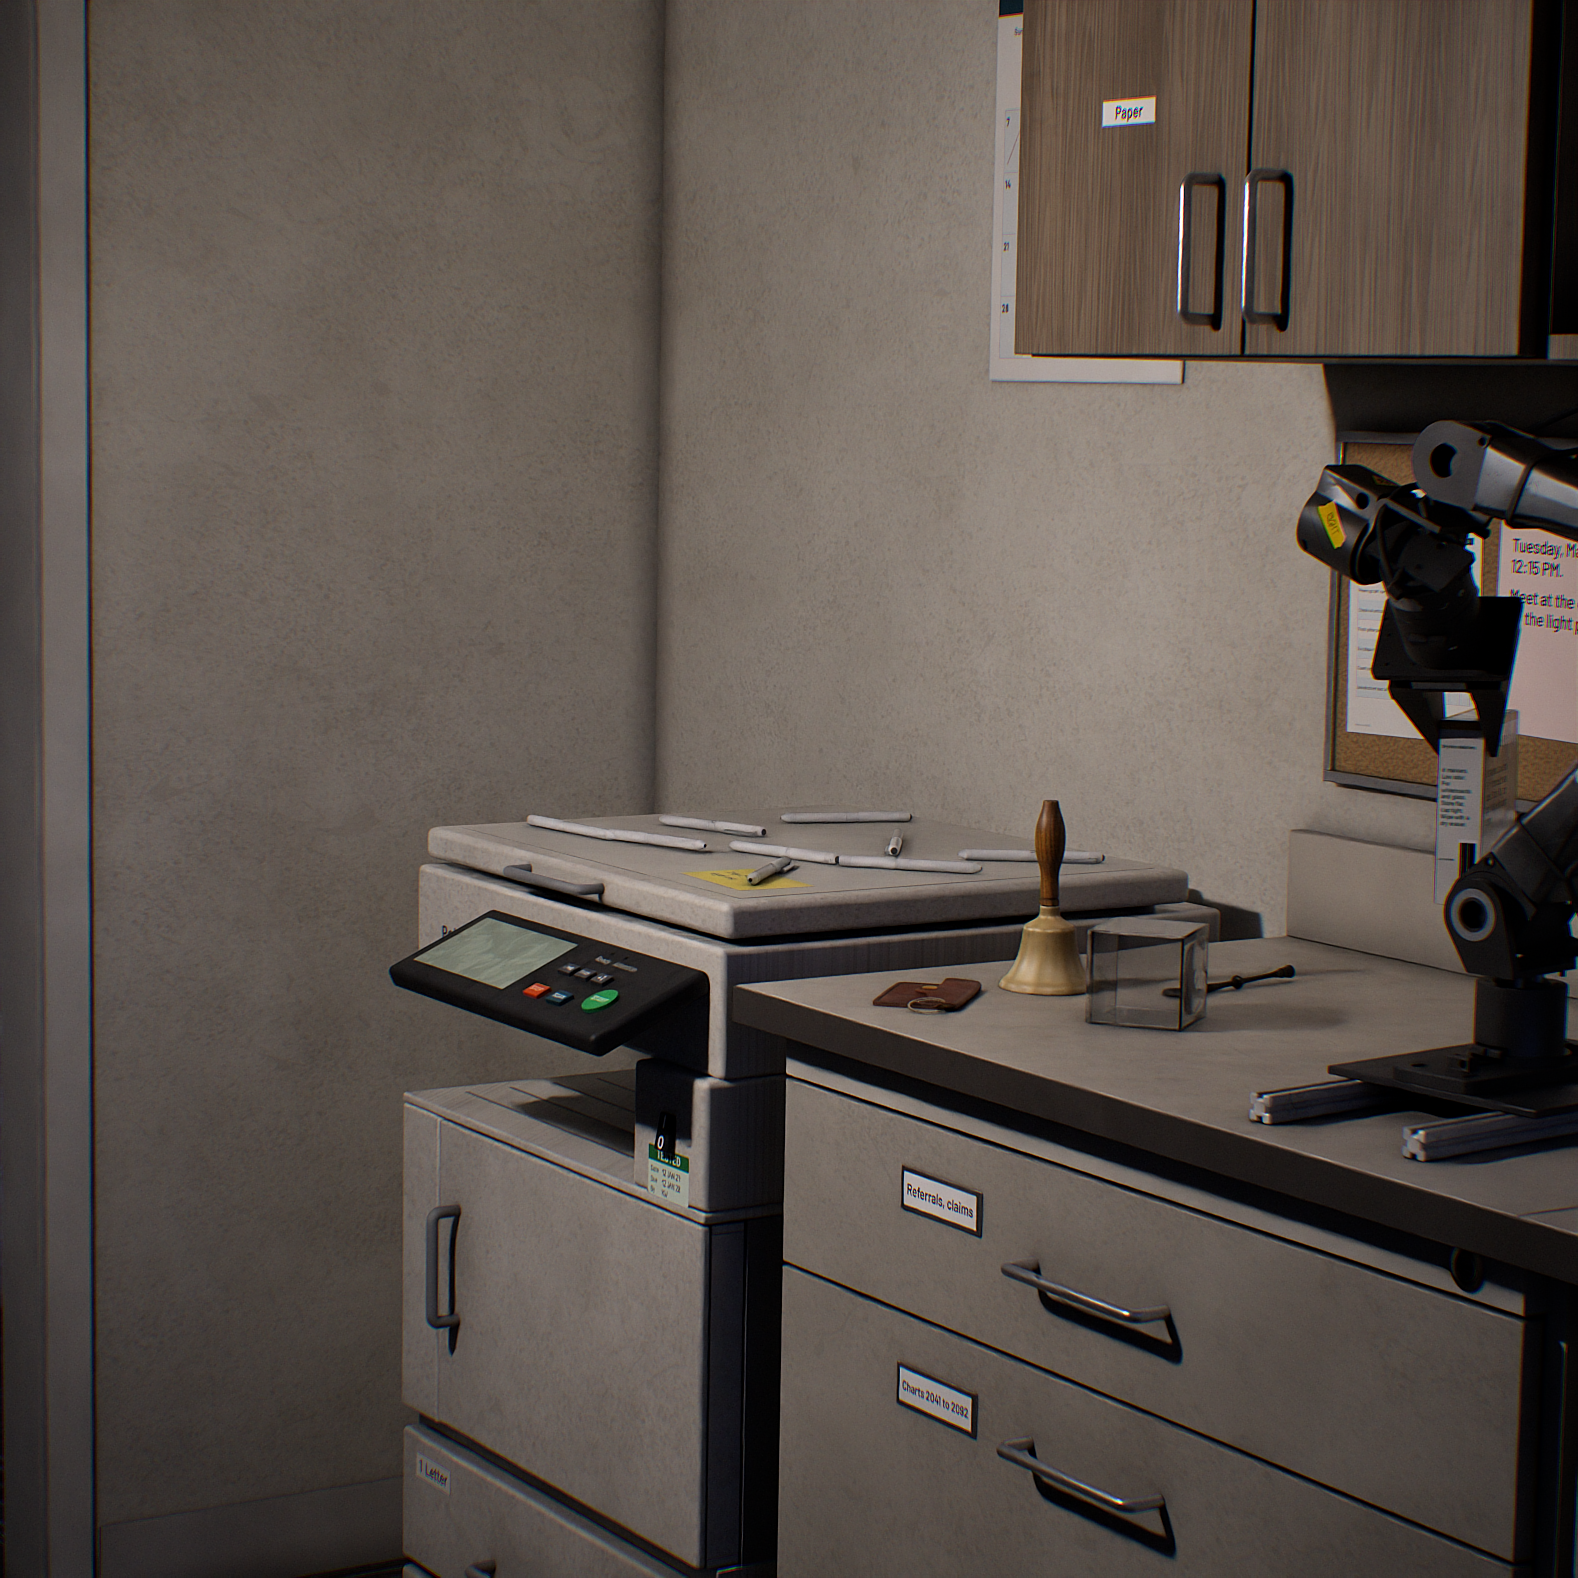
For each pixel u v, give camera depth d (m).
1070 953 2.935
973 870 3.211
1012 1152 2.679
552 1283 3.258
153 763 3.934
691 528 4.183
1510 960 2.434
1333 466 2.546
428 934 3.479
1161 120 2.836
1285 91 2.706
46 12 3.763
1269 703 3.296
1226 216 2.773
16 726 3.906
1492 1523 2.245
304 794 4.038
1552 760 2.967
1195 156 2.802
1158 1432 2.537
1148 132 2.851
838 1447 2.906
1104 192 2.904
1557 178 2.493
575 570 4.196
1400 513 2.495
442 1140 3.440
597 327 4.176
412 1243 3.509
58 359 3.812
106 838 3.914
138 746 3.922
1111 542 3.490
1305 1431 2.397
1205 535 3.365
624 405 4.207
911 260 3.764
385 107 3.999
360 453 4.029
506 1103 3.463
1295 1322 2.401
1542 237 2.507
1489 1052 2.455
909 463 3.786
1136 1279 2.551
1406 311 2.602
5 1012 3.981
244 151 3.913
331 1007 4.085
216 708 3.968
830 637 3.935
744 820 3.579
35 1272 3.937
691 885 3.109
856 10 3.832
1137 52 2.859
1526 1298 2.212
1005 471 3.637
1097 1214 2.587
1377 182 2.622
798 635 3.992
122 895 3.932
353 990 4.098
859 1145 2.857
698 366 4.152
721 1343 3.043
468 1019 4.184
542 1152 3.263
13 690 3.909
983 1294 2.717
